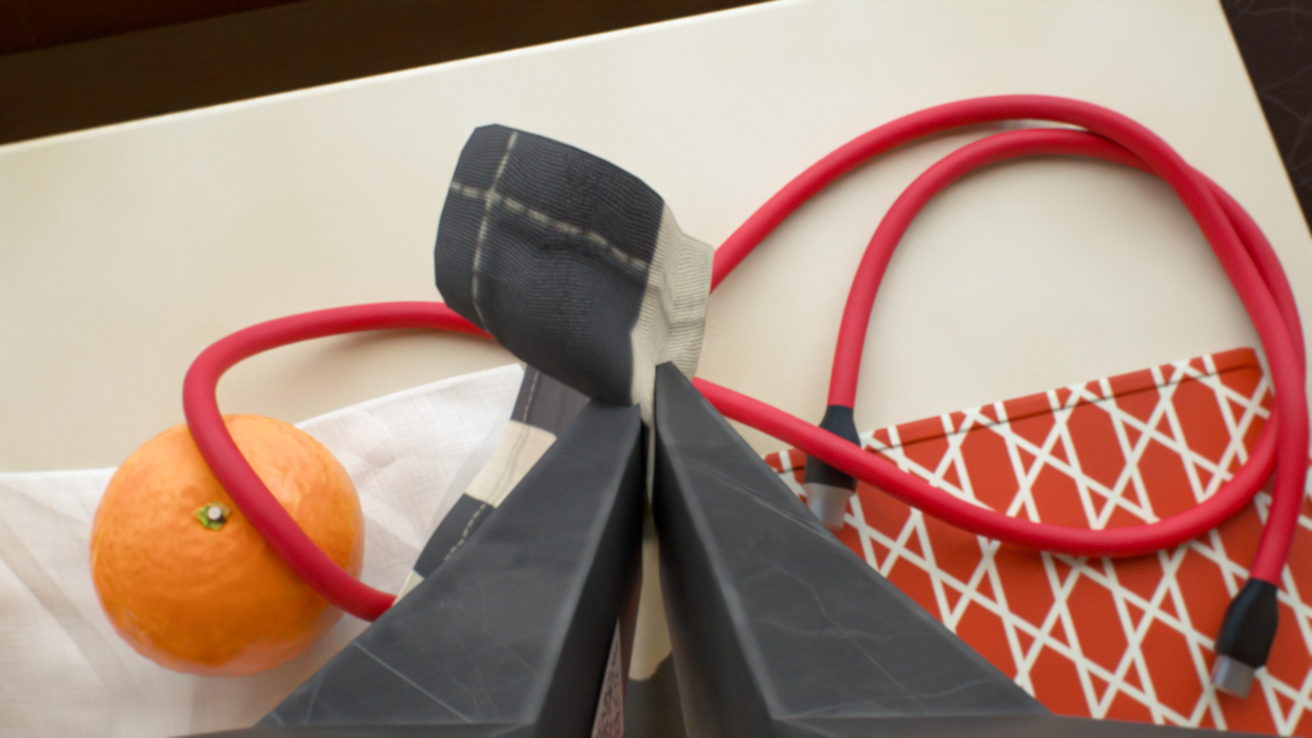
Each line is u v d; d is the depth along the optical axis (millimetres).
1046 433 362
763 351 368
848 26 398
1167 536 346
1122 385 366
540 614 83
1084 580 351
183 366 362
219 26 486
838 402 352
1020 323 372
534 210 113
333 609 308
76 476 350
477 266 116
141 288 368
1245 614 339
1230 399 366
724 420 111
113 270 369
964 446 360
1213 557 353
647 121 387
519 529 93
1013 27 399
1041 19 400
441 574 88
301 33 503
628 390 114
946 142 388
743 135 386
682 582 104
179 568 284
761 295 372
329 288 369
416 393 360
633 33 395
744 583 86
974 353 369
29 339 363
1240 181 387
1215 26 401
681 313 125
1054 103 380
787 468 357
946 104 383
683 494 99
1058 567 351
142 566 285
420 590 86
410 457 353
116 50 486
